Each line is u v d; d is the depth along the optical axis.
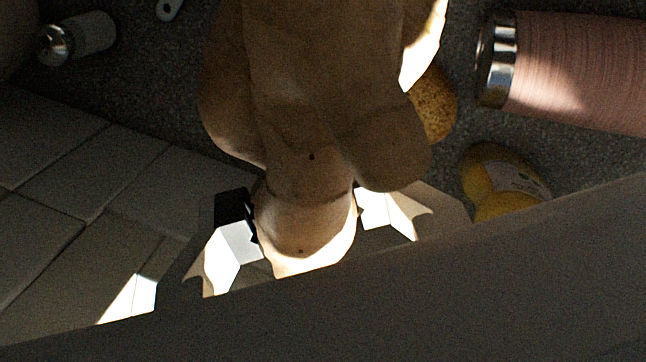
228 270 0.148
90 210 0.342
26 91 0.461
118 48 0.437
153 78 0.445
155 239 0.345
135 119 0.465
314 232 0.129
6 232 0.293
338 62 0.085
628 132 0.344
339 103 0.087
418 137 0.086
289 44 0.088
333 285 0.107
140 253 0.327
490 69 0.332
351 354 0.094
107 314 0.277
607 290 0.090
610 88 0.318
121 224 0.346
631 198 0.104
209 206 0.150
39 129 0.410
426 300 0.099
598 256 0.096
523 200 0.326
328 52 0.085
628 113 0.325
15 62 0.389
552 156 0.429
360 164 0.087
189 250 0.137
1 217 0.303
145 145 0.448
